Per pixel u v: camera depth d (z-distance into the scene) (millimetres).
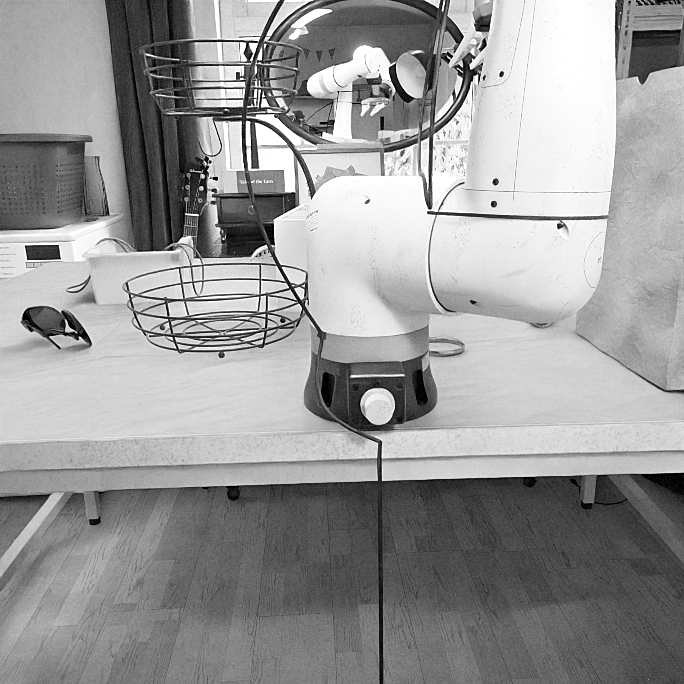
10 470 676
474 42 1111
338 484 2127
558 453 685
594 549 1765
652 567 1689
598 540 1804
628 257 828
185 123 2216
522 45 513
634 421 681
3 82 2269
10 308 1238
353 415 646
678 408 712
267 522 1923
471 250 562
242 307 1206
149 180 2268
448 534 1843
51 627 1529
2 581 1377
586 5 500
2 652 1460
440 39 551
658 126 747
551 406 724
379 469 589
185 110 904
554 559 1726
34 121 2309
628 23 1947
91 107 2304
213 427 690
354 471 696
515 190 528
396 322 666
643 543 1788
